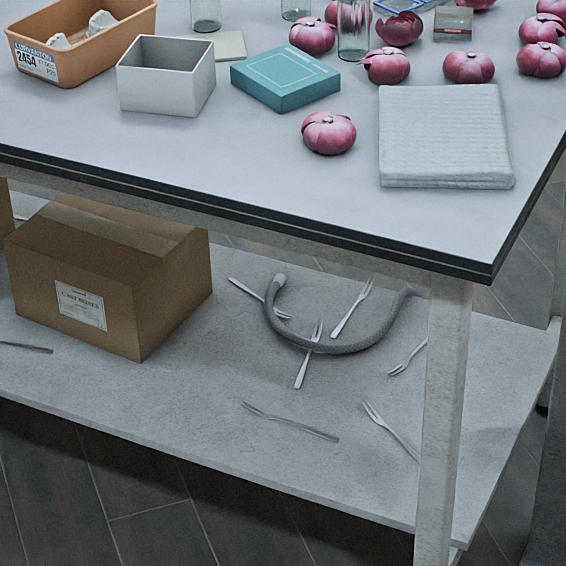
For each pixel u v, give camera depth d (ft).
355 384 6.759
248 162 4.833
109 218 7.113
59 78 5.293
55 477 7.411
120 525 7.106
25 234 7.011
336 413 6.586
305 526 7.073
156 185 4.755
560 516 6.502
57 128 5.076
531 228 9.298
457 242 4.393
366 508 6.056
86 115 5.152
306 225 4.546
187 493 7.293
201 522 7.114
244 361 6.928
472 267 4.328
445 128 4.930
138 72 5.044
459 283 4.562
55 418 7.812
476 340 7.020
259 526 7.081
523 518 7.071
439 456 5.100
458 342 4.722
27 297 7.144
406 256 4.427
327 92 5.214
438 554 5.440
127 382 6.813
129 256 6.822
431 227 4.467
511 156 4.828
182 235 6.964
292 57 5.320
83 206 7.215
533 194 4.651
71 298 6.933
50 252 6.869
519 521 7.054
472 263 4.319
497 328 7.097
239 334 7.111
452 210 4.548
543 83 5.282
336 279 7.489
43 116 5.157
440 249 4.362
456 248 4.365
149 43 5.282
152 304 6.851
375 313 7.229
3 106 5.235
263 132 5.006
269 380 6.801
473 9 5.772
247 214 4.639
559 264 7.063
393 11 5.754
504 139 4.851
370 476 6.223
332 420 6.545
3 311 7.322
